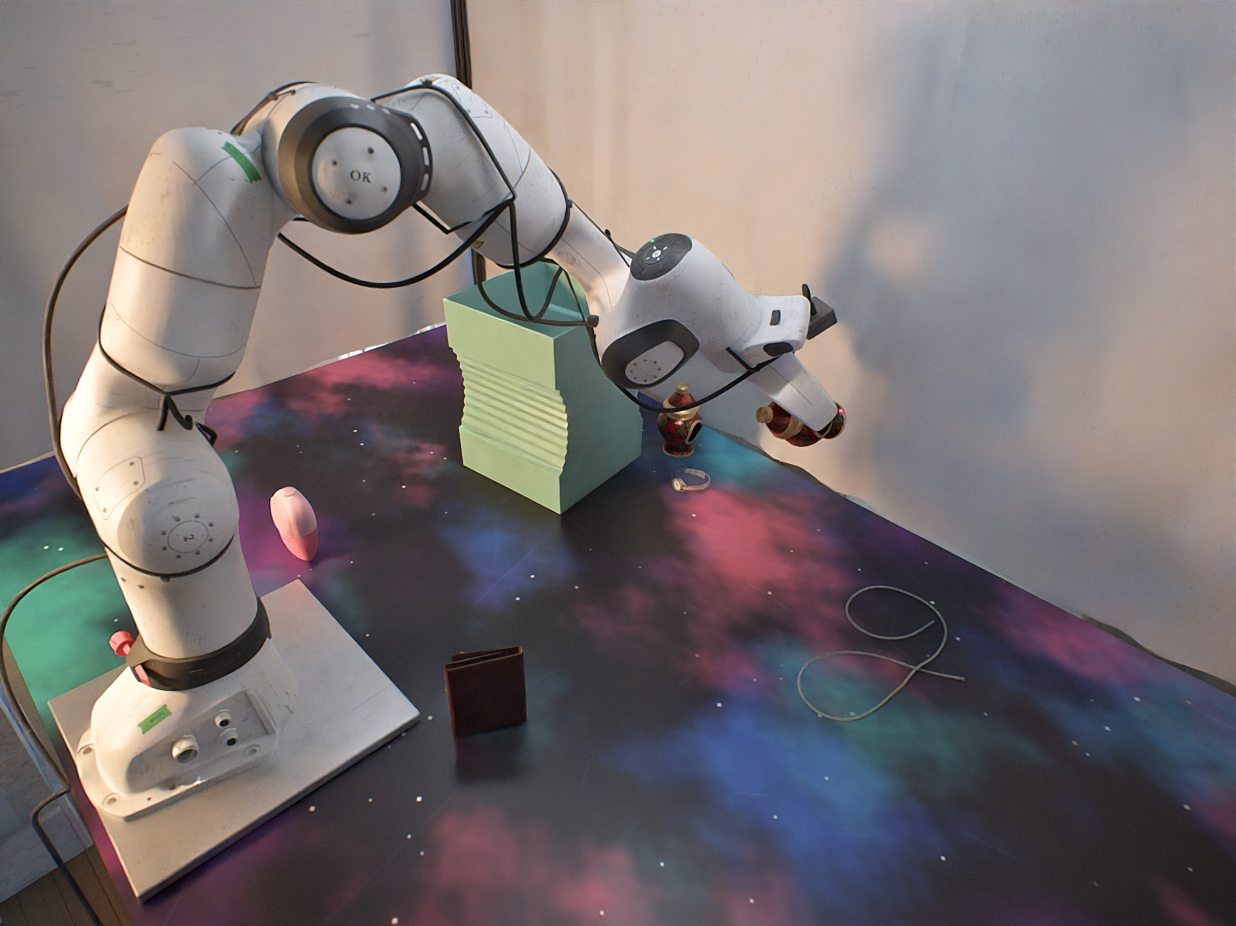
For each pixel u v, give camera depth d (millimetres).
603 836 827
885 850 817
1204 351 875
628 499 1294
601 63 1352
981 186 976
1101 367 961
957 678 996
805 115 1123
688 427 1348
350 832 830
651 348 898
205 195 643
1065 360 987
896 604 1103
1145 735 933
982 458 1116
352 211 646
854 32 1021
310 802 857
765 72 1132
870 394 1203
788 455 1372
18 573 1147
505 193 750
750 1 1105
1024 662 1020
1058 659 1025
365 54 1466
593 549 1193
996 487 1117
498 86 1567
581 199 1506
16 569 1154
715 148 1242
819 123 1106
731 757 904
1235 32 770
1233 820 849
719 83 1194
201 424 781
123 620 1073
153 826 821
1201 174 824
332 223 650
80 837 1567
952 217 1020
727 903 773
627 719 945
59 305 1307
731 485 1326
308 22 1389
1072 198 917
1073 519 1048
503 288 1289
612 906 770
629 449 1358
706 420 1481
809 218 1168
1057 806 859
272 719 894
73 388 1373
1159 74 821
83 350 1356
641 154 1359
